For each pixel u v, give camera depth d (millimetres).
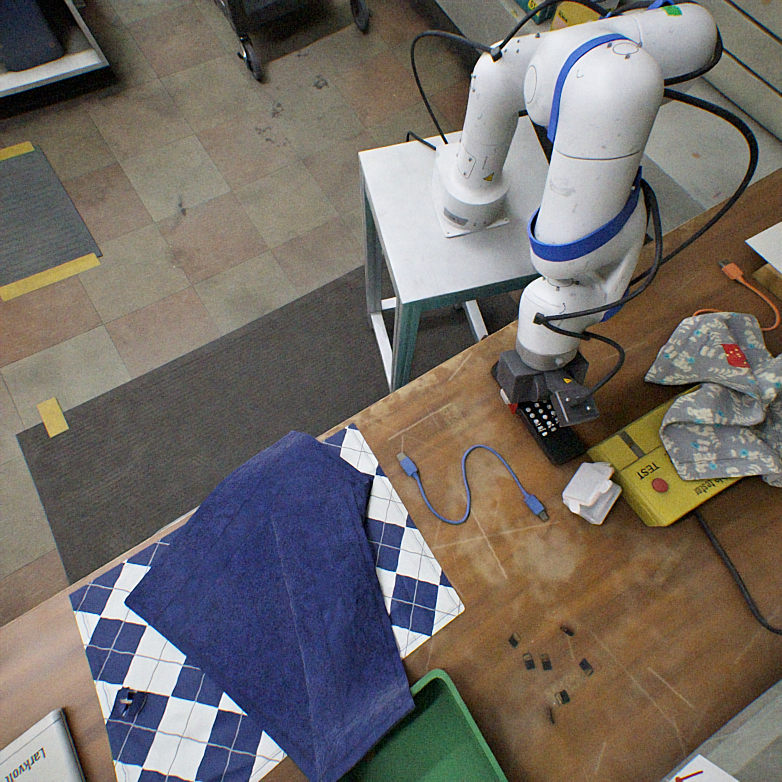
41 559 1381
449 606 633
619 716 601
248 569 643
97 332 1622
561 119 452
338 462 693
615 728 597
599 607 638
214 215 1798
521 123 972
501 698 603
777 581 656
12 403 1534
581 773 583
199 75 2030
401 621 627
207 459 1470
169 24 2117
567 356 606
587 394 540
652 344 772
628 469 656
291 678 602
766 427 722
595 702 605
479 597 639
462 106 2000
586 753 589
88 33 1820
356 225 1794
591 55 428
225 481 689
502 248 870
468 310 1510
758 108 1537
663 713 604
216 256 1736
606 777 583
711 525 677
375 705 568
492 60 640
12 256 1712
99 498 1431
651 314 791
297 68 2058
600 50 427
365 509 665
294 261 1734
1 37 1766
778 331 781
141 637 622
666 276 816
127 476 1454
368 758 579
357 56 2087
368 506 675
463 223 860
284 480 683
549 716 599
